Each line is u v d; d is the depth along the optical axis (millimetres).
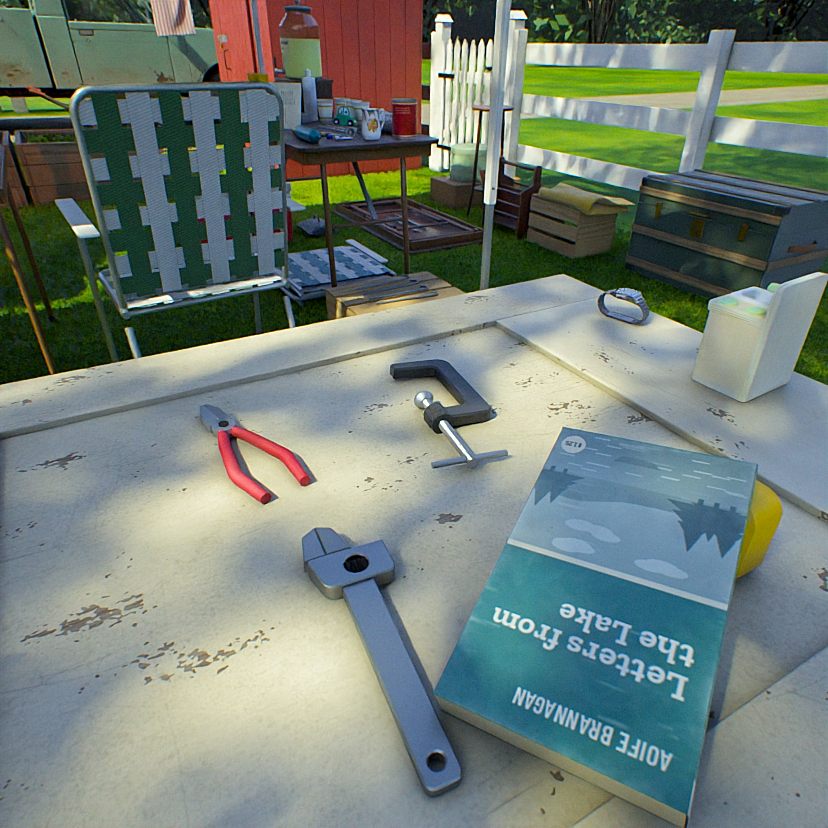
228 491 529
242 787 321
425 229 4028
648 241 3192
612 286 3119
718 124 3456
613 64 3966
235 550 468
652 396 664
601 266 3433
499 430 617
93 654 389
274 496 524
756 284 2741
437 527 492
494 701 331
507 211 4083
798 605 429
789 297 599
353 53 5201
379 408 652
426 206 4383
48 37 7257
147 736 344
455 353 771
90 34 7433
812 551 474
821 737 340
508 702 329
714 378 673
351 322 833
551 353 757
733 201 2739
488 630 361
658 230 3121
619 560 376
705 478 406
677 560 367
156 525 492
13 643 396
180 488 533
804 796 313
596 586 366
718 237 2844
